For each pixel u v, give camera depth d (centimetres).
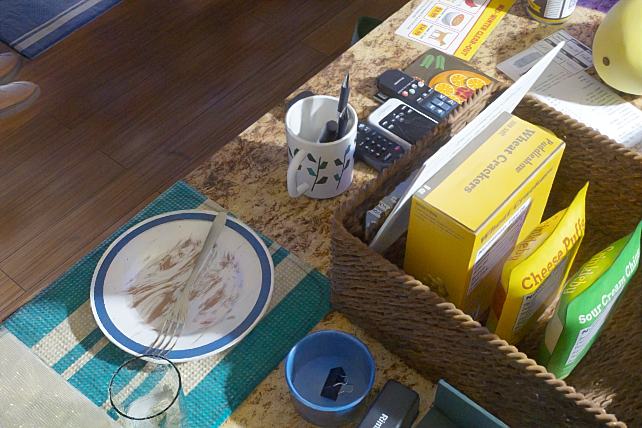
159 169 227.3
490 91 91.4
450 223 70.0
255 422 79.9
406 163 84.4
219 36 265.9
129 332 84.6
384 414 74.7
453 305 72.1
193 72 254.3
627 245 70.6
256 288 88.0
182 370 83.4
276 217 96.9
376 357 84.5
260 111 242.5
